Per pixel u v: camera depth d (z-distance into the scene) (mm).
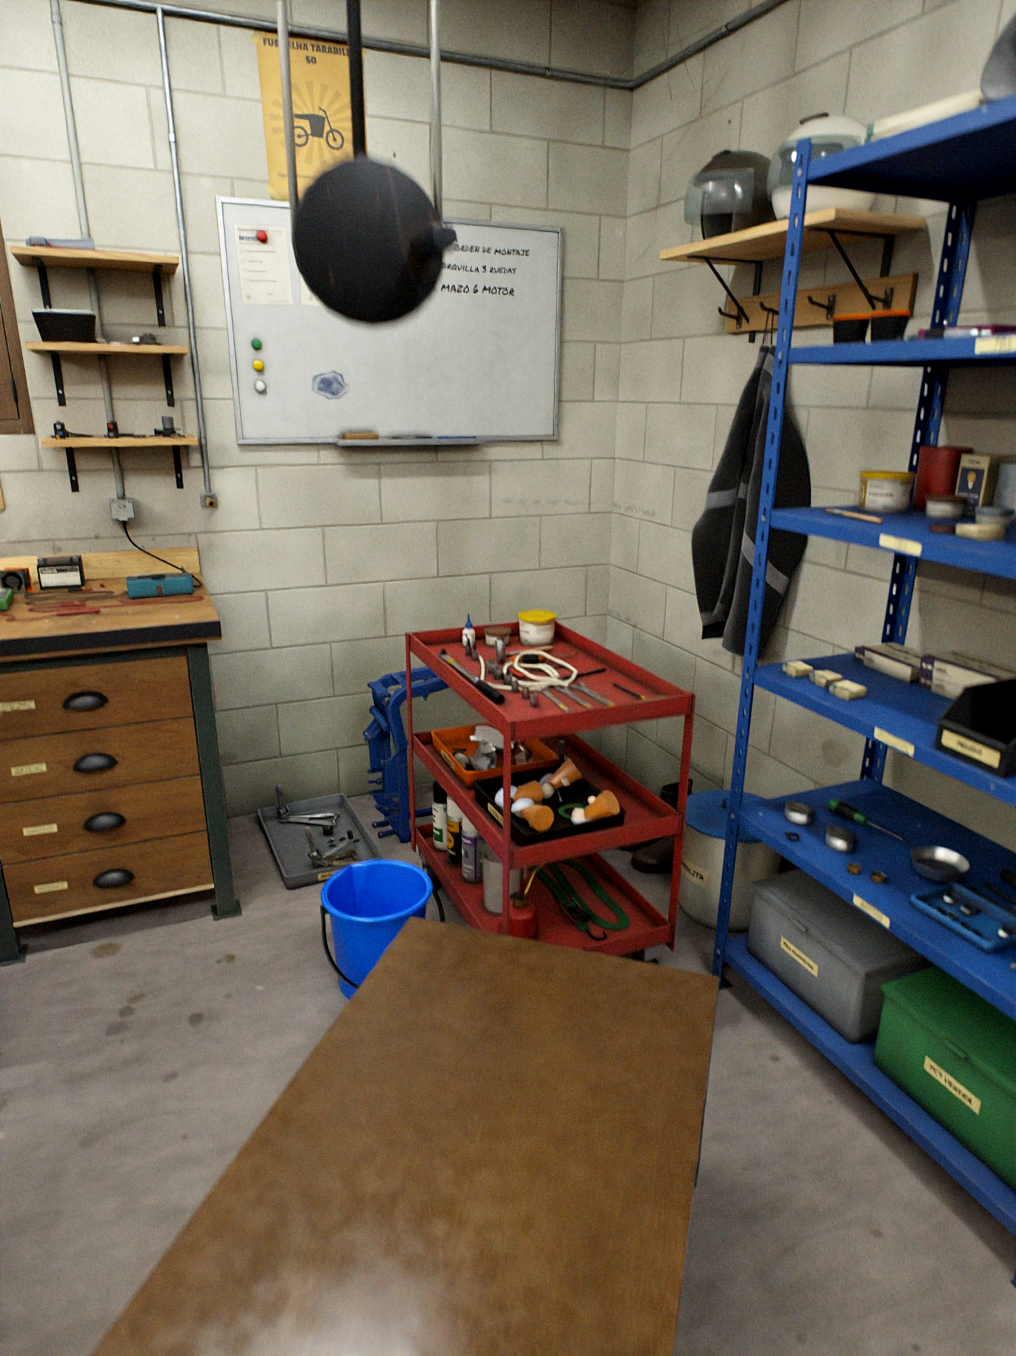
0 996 2114
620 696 1993
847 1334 1373
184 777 2281
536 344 2917
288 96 672
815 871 1786
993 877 1745
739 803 1996
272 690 2928
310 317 2610
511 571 3152
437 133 722
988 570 1337
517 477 3050
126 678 2144
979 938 1513
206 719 2255
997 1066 1503
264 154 2447
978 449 1815
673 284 2725
